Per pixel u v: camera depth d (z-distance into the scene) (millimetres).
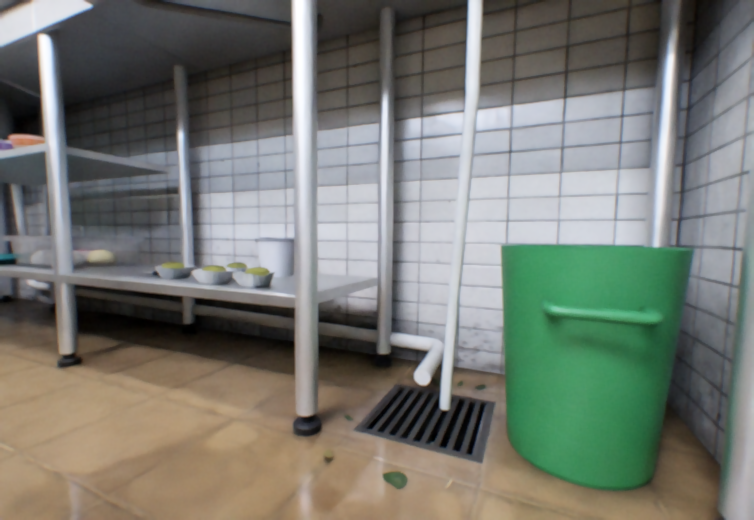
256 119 1030
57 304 813
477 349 819
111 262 1042
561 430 444
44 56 766
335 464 479
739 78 480
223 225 1112
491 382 756
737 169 475
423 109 830
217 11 749
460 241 512
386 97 795
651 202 619
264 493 423
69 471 459
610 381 412
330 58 919
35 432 549
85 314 1366
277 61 986
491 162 777
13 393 683
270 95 1004
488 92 770
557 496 423
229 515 389
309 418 556
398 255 882
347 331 894
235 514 391
